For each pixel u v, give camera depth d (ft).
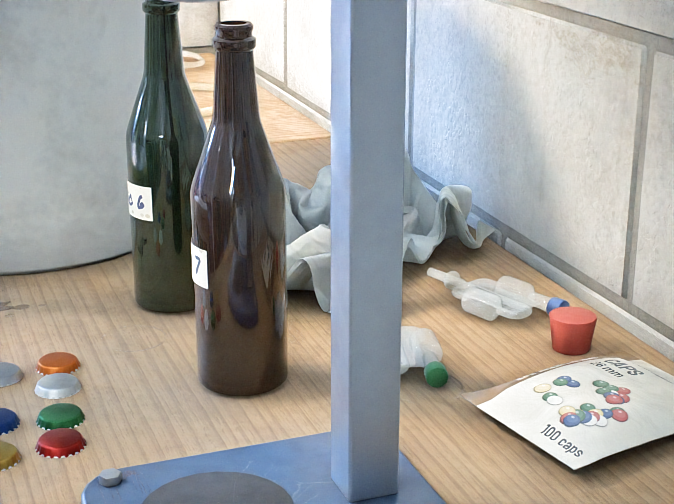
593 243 3.624
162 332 3.347
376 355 2.351
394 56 2.174
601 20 3.473
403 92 2.202
